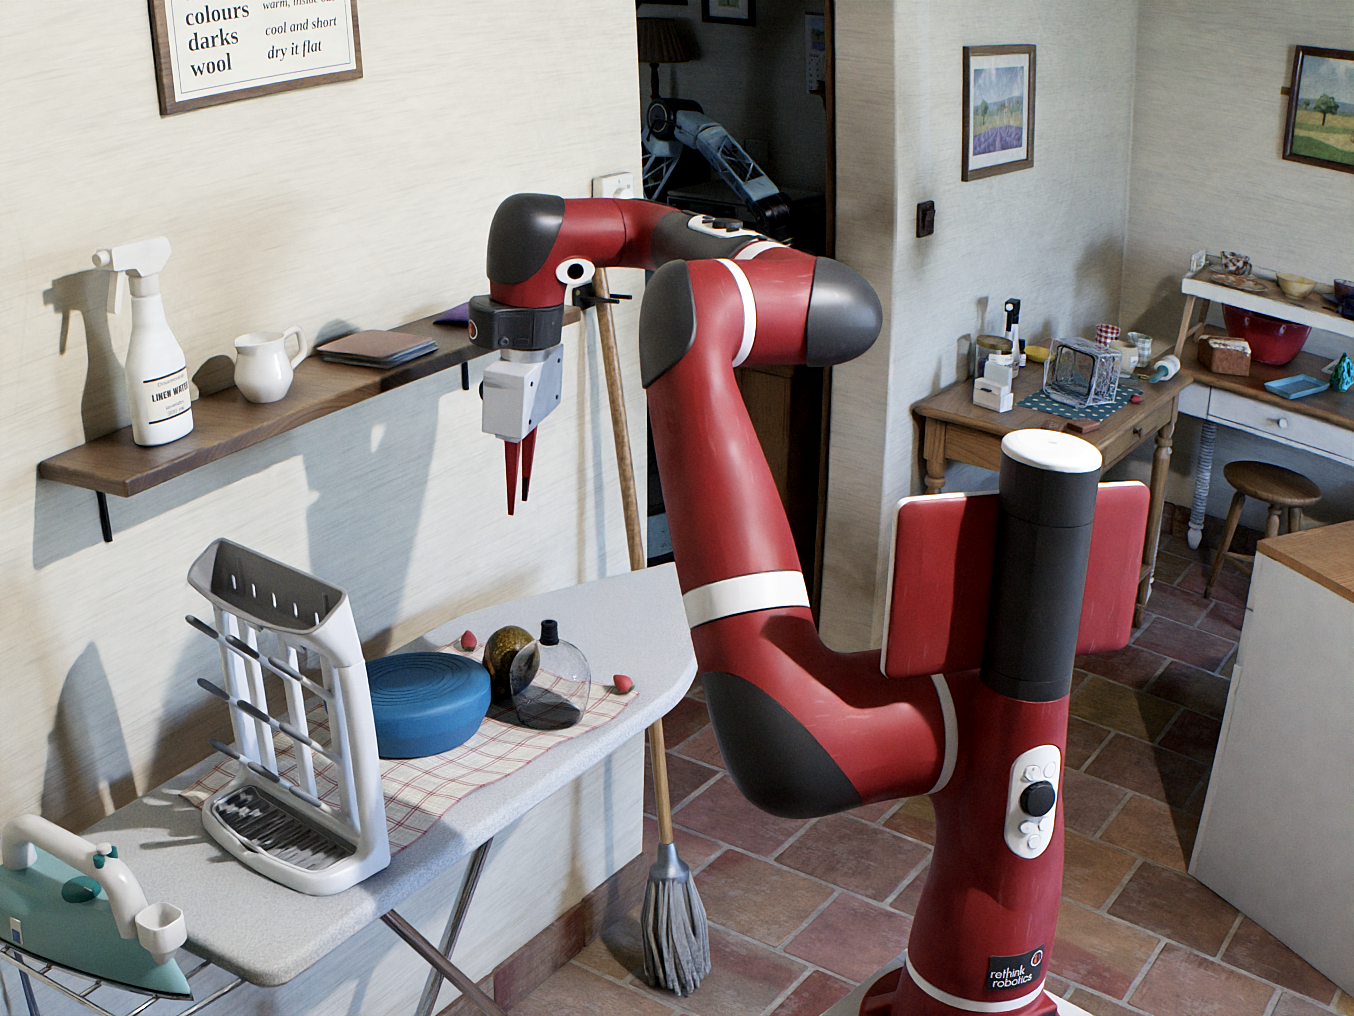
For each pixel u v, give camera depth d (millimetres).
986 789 1305
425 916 2623
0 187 1490
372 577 2194
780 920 3080
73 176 1549
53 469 1675
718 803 3423
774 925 3069
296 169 1773
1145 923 2992
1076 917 3022
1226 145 3665
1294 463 4096
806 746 1293
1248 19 3402
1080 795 3368
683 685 2047
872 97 2803
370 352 1860
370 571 2186
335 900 1711
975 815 1328
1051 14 3179
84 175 1559
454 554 2310
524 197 1587
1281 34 3368
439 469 2207
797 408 3585
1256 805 2860
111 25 1484
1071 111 3462
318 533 2077
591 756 1925
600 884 3028
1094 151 3671
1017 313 3357
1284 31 3358
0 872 1702
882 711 1295
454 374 2146
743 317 1289
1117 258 4072
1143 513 1207
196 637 1988
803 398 3558
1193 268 3523
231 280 1780
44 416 1670
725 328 1281
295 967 1644
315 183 1805
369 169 1859
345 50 1722
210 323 1786
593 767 2844
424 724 1878
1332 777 2644
